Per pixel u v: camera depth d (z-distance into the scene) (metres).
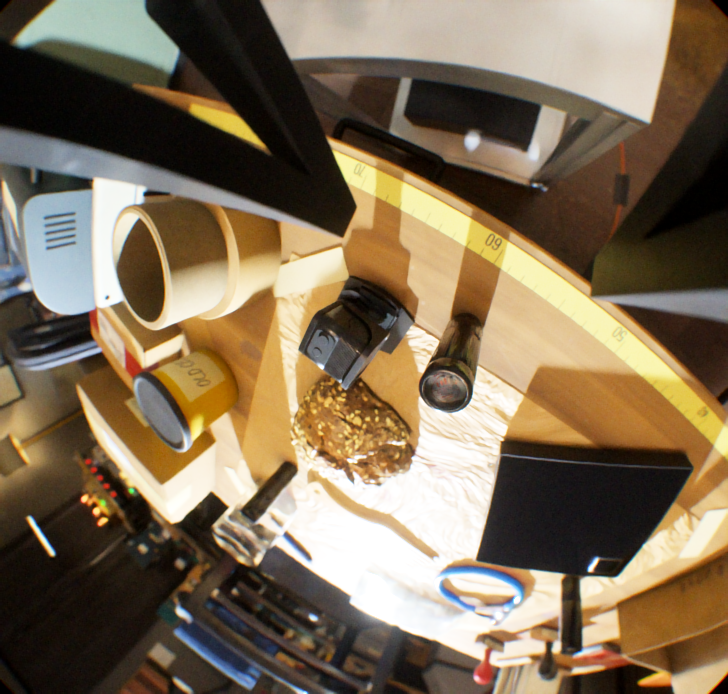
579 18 0.130
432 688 1.080
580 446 0.183
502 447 0.199
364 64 0.236
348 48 0.216
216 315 0.218
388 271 0.198
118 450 0.360
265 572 1.197
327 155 0.057
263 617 1.336
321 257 0.214
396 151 0.784
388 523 0.306
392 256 0.193
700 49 0.342
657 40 0.109
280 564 1.043
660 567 0.181
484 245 0.166
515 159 0.654
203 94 1.084
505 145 0.638
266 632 0.623
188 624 1.271
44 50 0.481
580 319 0.156
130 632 1.163
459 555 0.282
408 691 1.280
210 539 1.494
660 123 0.516
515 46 0.165
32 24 0.379
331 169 0.060
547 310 0.163
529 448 0.192
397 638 0.735
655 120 0.520
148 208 0.146
